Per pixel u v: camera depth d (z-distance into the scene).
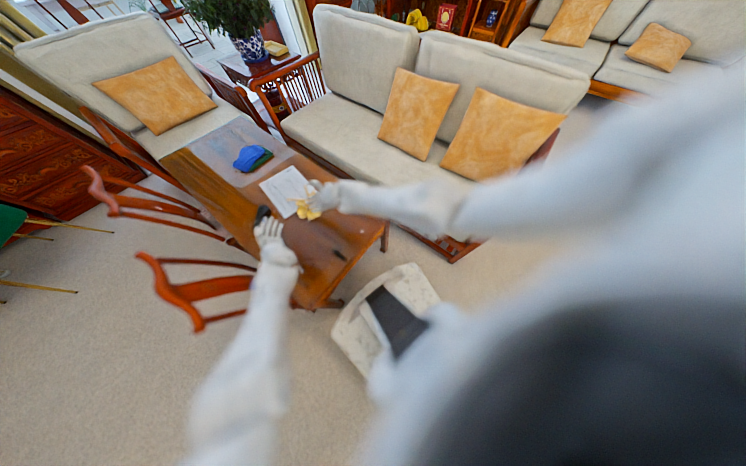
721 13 1.494
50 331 1.106
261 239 0.589
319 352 1.047
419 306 0.813
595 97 2.244
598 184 0.134
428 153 1.189
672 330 0.056
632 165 0.117
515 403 0.063
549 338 0.073
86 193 1.470
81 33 1.005
